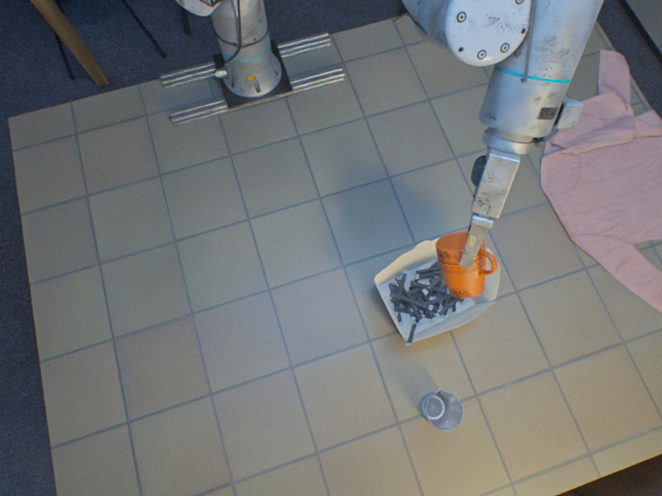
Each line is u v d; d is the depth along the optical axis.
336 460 0.936
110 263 1.058
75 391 0.972
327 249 1.074
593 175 1.138
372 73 1.226
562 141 1.159
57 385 0.975
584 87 1.219
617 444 0.951
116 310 1.025
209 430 0.951
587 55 1.251
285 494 0.916
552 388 0.984
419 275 1.035
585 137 1.162
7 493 1.616
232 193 1.115
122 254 1.065
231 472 0.927
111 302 1.030
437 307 1.027
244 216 1.097
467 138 1.168
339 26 2.256
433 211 1.106
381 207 1.108
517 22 0.495
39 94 2.118
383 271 0.963
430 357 1.001
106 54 2.190
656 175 1.139
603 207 1.111
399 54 1.246
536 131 0.564
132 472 0.925
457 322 0.906
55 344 1.001
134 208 1.100
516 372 0.993
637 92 1.216
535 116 0.552
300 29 2.248
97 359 0.992
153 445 0.941
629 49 2.232
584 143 1.148
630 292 1.050
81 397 0.968
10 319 1.802
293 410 0.965
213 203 1.106
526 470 0.934
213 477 0.924
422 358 1.000
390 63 1.236
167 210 1.099
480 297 1.004
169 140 1.157
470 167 1.143
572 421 0.964
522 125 0.559
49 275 1.048
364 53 1.245
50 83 2.137
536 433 0.956
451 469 0.933
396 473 0.930
